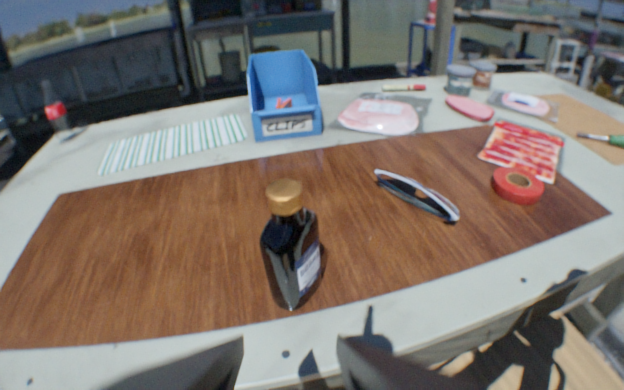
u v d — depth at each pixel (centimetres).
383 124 66.4
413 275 35.3
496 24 335.8
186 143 66.7
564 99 84.1
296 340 29.6
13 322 29.0
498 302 31.2
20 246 40.7
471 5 317.3
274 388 28.5
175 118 80.4
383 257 37.9
